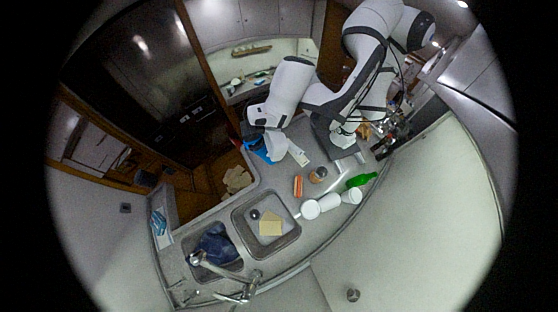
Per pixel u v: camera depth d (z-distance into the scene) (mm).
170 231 365
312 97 209
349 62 3103
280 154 295
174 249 331
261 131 301
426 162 225
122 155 734
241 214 593
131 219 248
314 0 519
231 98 1021
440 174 122
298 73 154
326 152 651
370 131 686
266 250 456
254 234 563
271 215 619
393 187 336
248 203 547
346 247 278
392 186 348
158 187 503
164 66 378
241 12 470
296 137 716
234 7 400
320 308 107
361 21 81
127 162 913
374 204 374
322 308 105
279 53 1312
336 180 557
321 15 653
